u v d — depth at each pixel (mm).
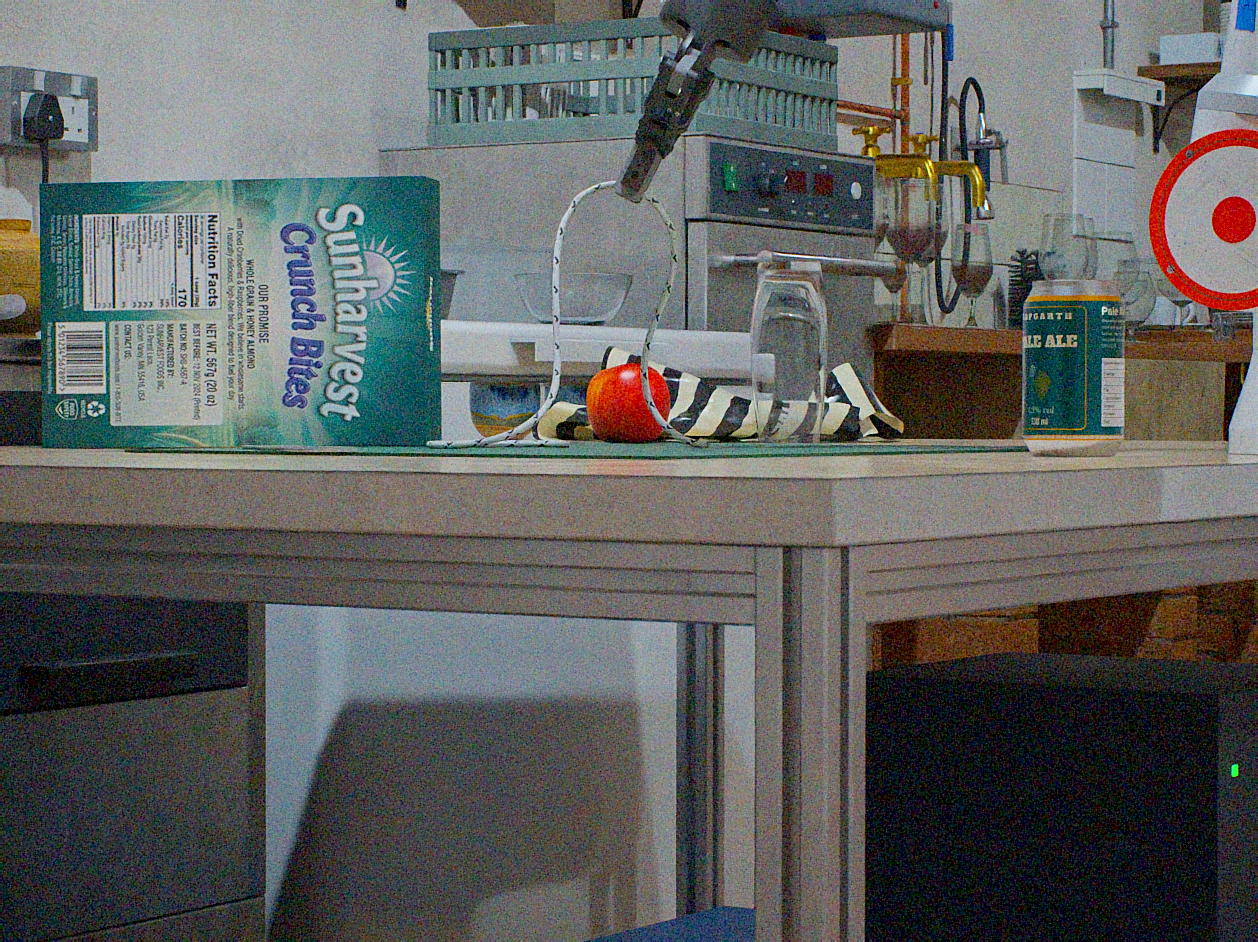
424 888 3127
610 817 3425
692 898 3322
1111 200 6251
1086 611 5351
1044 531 1607
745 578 1451
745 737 3678
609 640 3418
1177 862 2448
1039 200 5961
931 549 1502
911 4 4951
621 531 1466
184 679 2843
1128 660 2757
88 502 1651
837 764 1428
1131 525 1697
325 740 3008
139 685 2790
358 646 3027
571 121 3963
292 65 4001
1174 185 2018
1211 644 5804
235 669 2905
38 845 2686
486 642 3215
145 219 2347
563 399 2925
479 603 1524
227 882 2906
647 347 2279
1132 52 6351
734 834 3659
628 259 3885
